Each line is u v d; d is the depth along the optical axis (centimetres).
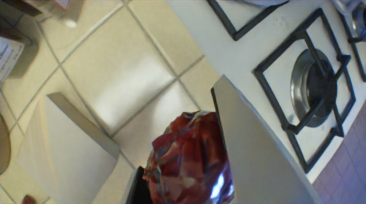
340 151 147.7
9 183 22.9
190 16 29.6
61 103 20.9
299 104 34.0
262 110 33.1
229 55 31.2
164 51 25.4
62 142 20.0
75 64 23.6
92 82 24.3
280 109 31.9
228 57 31.2
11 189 23.0
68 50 23.2
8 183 22.8
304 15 33.0
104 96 24.7
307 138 35.7
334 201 155.3
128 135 25.7
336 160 147.7
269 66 30.9
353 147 152.3
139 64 25.1
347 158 151.7
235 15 30.7
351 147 151.4
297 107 34.1
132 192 7.7
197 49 26.1
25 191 23.6
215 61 30.9
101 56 24.1
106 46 24.1
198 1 29.5
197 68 26.3
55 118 19.5
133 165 26.2
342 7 16.0
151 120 26.0
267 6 31.5
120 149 25.7
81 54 23.6
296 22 32.8
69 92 23.8
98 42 23.9
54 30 22.5
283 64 33.0
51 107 19.3
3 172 21.8
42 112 19.1
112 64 24.5
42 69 22.7
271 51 32.4
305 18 33.1
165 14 24.9
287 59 33.1
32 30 21.7
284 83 33.4
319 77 31.9
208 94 26.9
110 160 21.2
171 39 25.4
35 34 21.9
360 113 150.0
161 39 25.2
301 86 34.2
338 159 148.2
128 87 25.1
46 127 19.4
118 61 24.6
